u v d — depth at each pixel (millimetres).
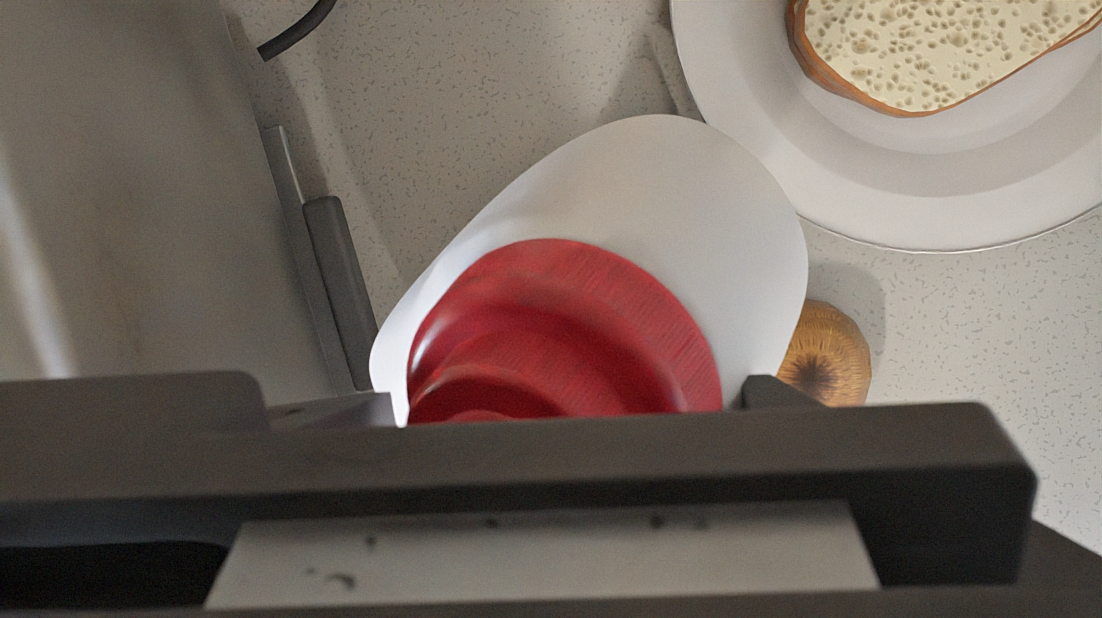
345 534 59
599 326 98
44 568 68
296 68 375
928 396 362
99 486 62
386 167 376
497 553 56
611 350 98
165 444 65
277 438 65
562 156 147
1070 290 350
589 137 153
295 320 330
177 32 296
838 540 55
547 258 105
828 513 57
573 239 109
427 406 101
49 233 210
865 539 60
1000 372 358
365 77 372
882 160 342
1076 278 349
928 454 58
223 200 298
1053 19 305
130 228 242
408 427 65
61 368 205
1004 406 359
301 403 108
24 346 201
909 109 315
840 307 362
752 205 132
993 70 309
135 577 68
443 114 370
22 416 70
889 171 341
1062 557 82
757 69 340
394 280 383
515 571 55
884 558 60
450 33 365
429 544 58
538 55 362
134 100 260
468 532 58
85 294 217
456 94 368
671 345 101
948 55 311
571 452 61
